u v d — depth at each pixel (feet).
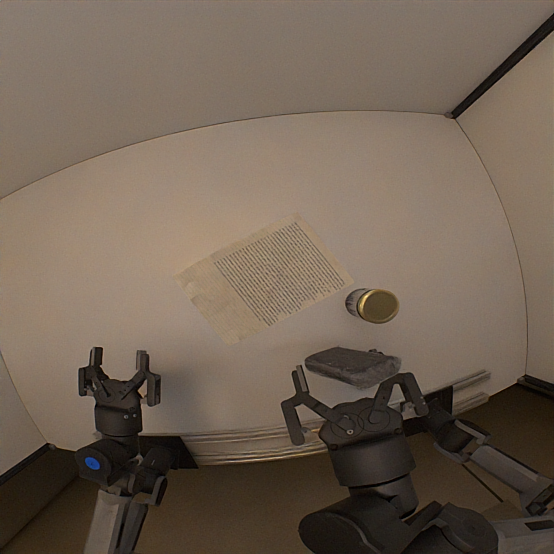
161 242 1.666
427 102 1.539
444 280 1.653
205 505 2.055
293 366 1.629
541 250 1.388
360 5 0.548
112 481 0.655
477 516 0.252
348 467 0.514
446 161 1.695
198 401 1.617
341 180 1.684
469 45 0.712
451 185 1.685
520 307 1.641
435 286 1.651
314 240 1.663
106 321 1.642
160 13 0.514
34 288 1.653
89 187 1.688
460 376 1.618
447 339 1.633
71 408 1.606
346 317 1.643
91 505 1.692
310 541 0.285
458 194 1.682
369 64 1.097
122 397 1.001
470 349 1.628
